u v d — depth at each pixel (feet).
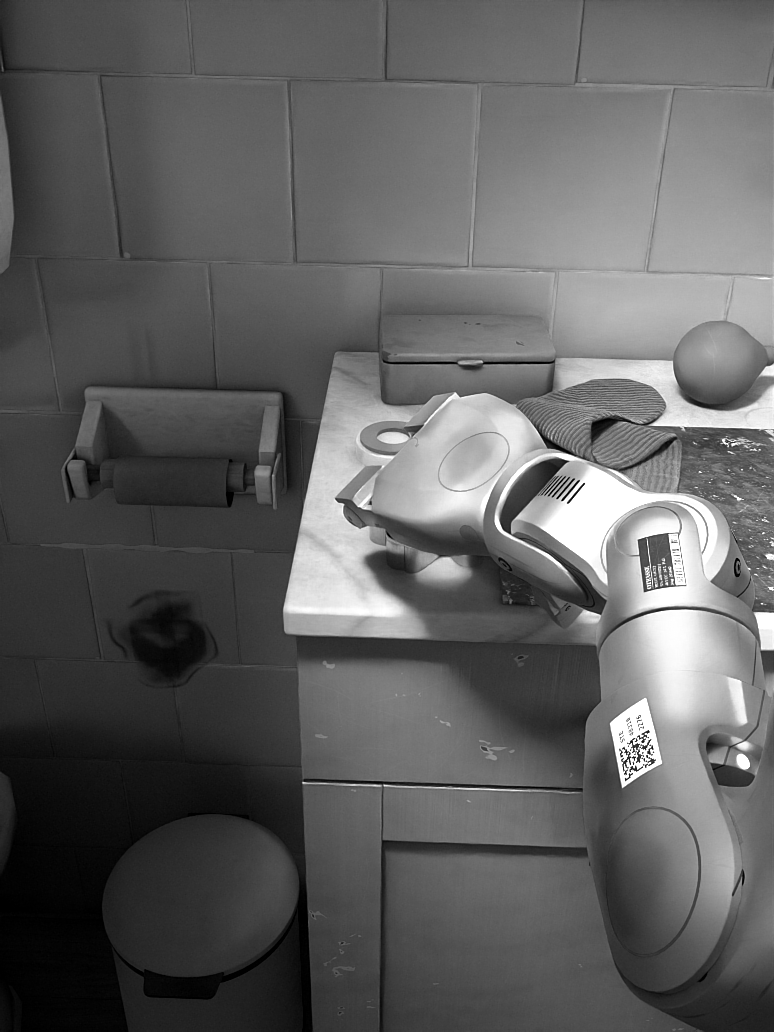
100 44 2.732
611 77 2.737
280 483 3.155
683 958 0.968
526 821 2.411
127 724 3.989
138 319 3.129
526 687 2.200
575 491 1.443
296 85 2.771
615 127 2.802
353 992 2.767
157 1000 3.500
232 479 3.090
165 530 3.518
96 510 3.486
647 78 2.736
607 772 1.154
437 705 2.234
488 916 2.629
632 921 1.027
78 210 2.963
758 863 0.958
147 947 3.422
